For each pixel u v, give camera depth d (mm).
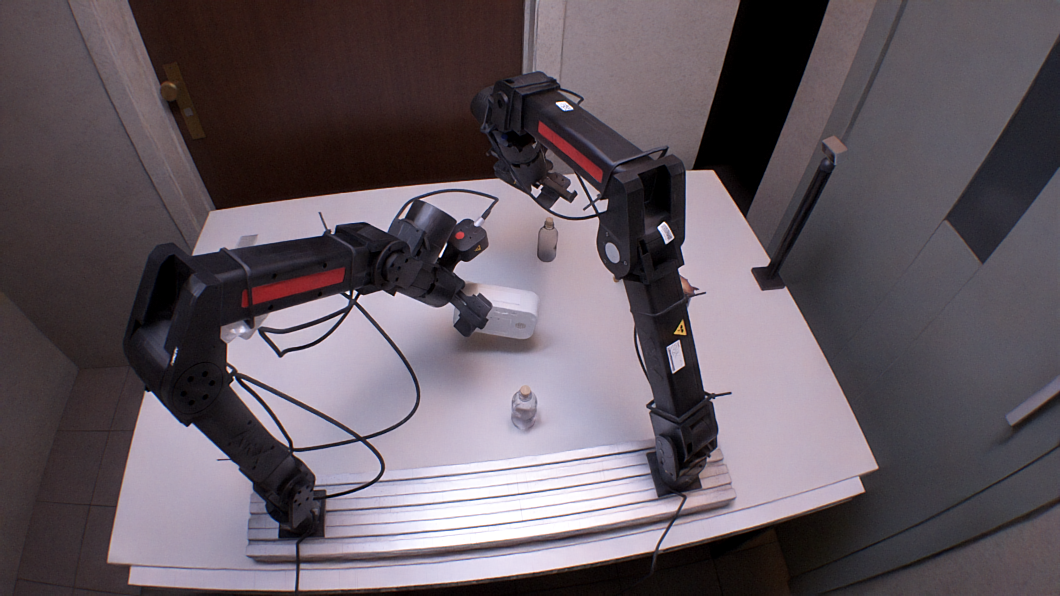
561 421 788
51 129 883
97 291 1330
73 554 1176
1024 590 542
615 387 830
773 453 754
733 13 966
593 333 900
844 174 1000
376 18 985
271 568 613
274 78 1047
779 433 777
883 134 856
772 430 781
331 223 1069
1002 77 551
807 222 1165
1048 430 529
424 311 920
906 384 861
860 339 1002
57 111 855
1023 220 564
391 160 1296
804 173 1133
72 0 676
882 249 910
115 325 1472
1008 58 531
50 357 1463
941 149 714
